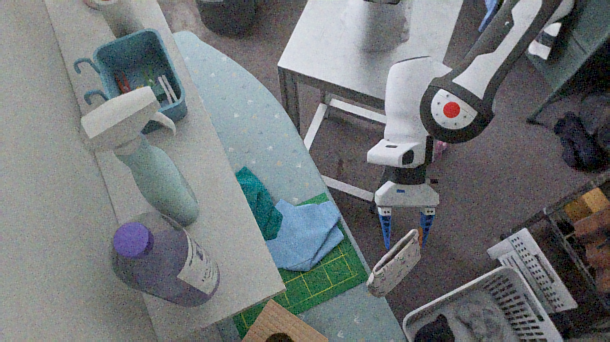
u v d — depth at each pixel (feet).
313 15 4.016
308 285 3.254
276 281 2.143
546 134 6.732
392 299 5.945
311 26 3.975
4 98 1.594
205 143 2.407
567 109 6.871
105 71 2.418
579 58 5.711
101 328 1.549
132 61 2.553
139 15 2.717
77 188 1.923
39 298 1.243
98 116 1.470
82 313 1.458
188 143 2.409
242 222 2.249
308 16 4.014
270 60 7.304
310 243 3.294
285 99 4.324
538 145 6.672
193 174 2.346
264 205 3.355
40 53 2.251
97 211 2.048
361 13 3.614
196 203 2.213
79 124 2.379
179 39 4.050
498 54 2.073
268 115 3.758
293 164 3.598
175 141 2.415
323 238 3.303
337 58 3.851
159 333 2.072
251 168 3.594
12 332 1.062
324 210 3.431
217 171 2.349
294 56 3.868
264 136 3.691
